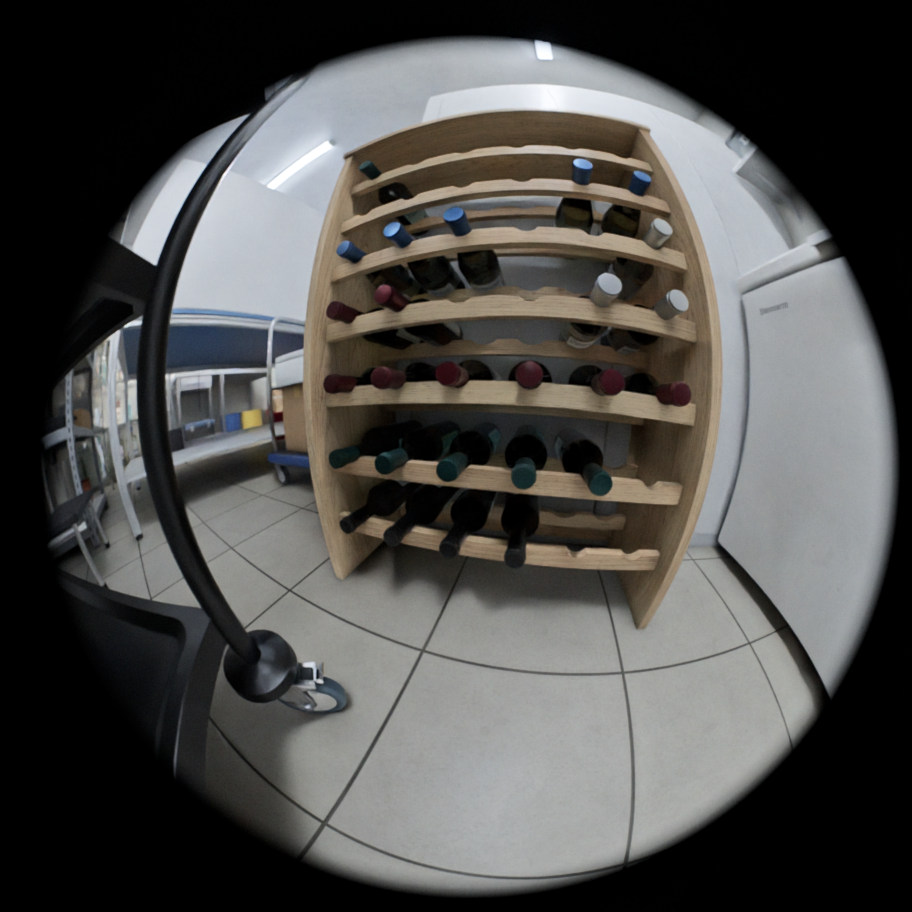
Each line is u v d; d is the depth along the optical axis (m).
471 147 0.219
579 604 0.414
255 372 2.064
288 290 0.865
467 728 0.194
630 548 0.444
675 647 0.254
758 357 0.283
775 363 0.226
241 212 0.348
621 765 0.098
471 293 0.452
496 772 0.128
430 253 0.287
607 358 0.422
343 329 0.350
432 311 0.310
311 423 0.371
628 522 0.480
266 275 0.696
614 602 0.403
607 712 0.187
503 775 0.123
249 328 0.763
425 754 0.152
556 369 0.531
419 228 0.424
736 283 0.280
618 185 0.252
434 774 0.124
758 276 0.171
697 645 0.236
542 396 0.308
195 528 0.501
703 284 0.166
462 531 0.392
